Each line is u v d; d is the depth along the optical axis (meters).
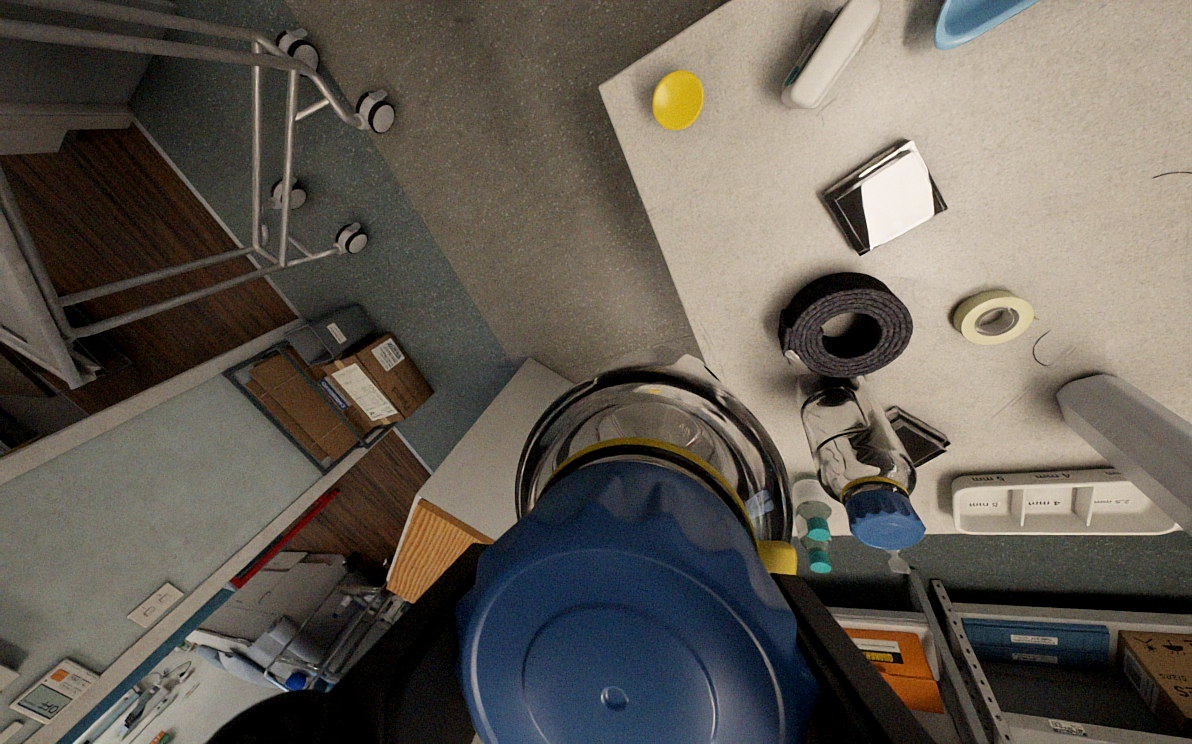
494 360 1.749
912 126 0.343
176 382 1.515
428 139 1.292
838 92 0.345
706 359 0.529
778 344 0.487
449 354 1.814
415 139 1.305
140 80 1.505
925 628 1.506
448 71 1.162
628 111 0.401
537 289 1.480
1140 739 1.137
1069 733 1.198
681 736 0.051
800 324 0.415
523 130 1.189
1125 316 0.370
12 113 1.328
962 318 0.397
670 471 0.074
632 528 0.052
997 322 0.401
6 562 1.125
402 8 1.109
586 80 1.071
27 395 2.591
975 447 0.483
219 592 2.855
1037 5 0.288
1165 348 0.374
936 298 0.409
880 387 0.478
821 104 0.353
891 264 0.404
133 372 2.937
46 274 0.847
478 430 1.294
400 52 1.173
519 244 1.401
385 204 1.477
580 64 1.055
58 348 0.865
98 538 1.274
